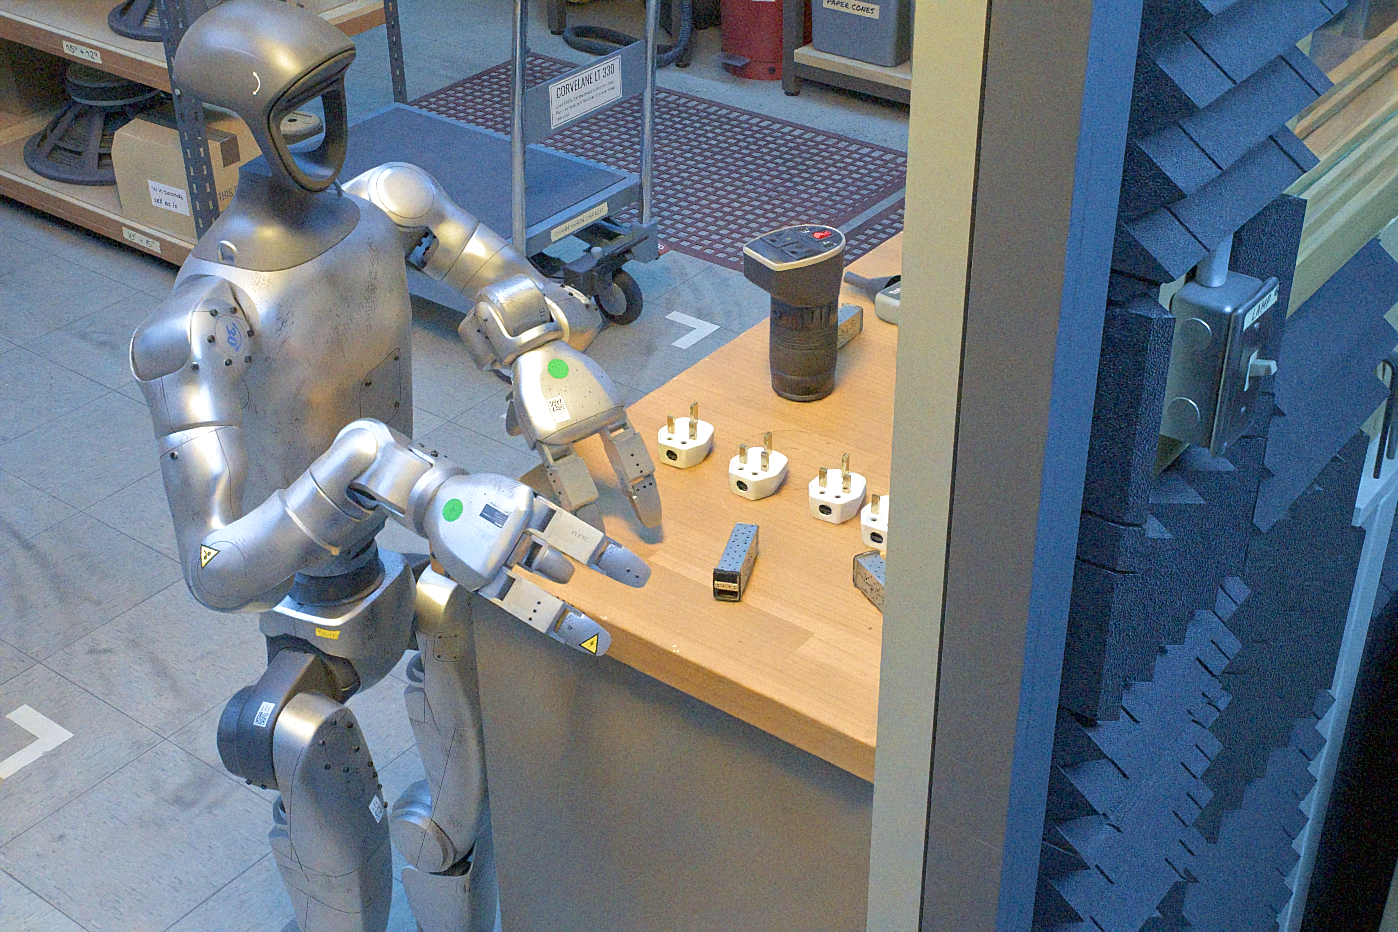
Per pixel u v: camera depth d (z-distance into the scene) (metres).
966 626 1.154
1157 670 1.278
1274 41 1.046
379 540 3.162
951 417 1.108
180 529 1.439
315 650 1.723
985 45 0.966
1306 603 1.548
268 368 1.509
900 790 1.283
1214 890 1.590
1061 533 1.117
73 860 2.520
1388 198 1.449
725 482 1.642
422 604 1.844
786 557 1.542
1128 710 1.245
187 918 2.427
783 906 1.510
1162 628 1.265
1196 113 1.048
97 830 2.569
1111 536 1.132
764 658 1.428
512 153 3.276
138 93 4.183
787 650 1.436
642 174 3.621
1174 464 1.250
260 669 2.867
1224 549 1.278
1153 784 1.335
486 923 2.116
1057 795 1.258
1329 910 2.105
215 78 1.442
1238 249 1.202
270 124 1.447
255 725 1.679
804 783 1.424
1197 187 1.009
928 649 1.206
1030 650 1.139
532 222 3.509
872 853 1.332
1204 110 1.054
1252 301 1.118
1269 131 1.073
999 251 1.015
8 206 4.357
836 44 4.775
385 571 1.765
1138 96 0.992
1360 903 2.230
